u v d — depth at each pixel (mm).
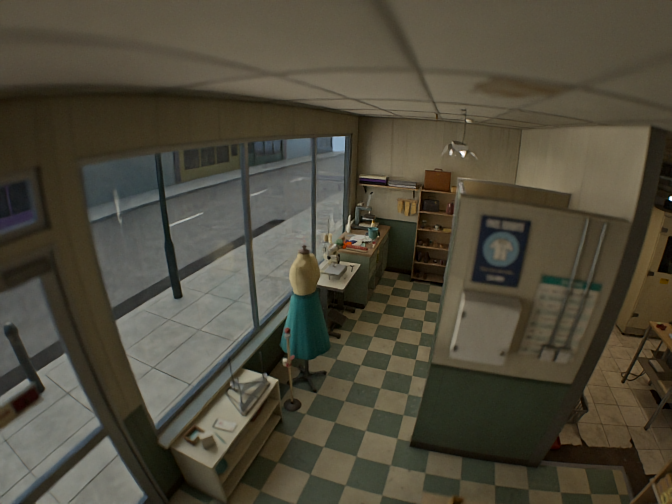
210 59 911
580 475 2078
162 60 834
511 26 499
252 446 2491
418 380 3441
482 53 732
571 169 2473
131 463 1673
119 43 601
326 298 4025
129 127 1465
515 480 2175
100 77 900
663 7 240
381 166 5521
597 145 1944
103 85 1083
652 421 2273
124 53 689
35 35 409
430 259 5708
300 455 2536
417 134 5122
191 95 1788
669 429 2233
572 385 1909
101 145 1331
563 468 2187
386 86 1564
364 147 5502
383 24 598
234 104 2264
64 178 1179
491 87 1208
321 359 3785
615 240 1530
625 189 1546
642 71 532
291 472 2370
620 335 3958
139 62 806
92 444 1401
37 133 1007
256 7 499
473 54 757
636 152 1411
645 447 2139
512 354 2003
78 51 580
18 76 619
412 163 5322
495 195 2730
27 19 334
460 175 5115
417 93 1771
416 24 585
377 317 4670
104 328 1492
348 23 609
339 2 491
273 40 733
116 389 1578
